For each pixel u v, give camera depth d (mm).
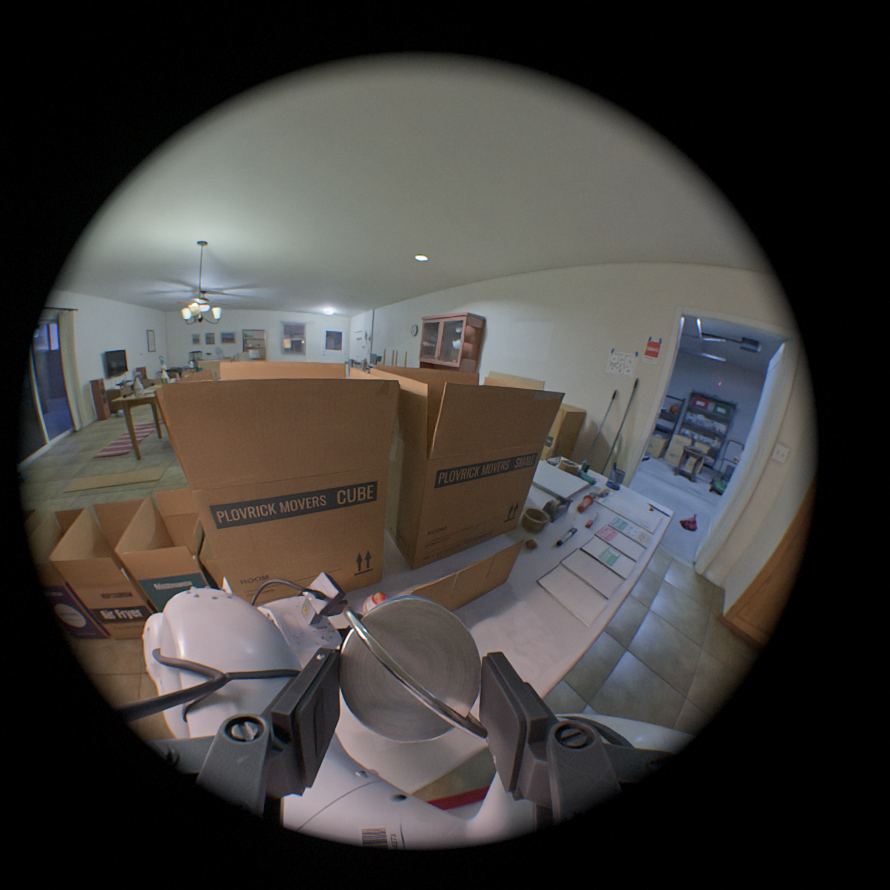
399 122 719
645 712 610
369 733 266
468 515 624
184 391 228
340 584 495
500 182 1132
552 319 2468
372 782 61
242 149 756
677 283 1335
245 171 966
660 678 742
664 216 872
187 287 3582
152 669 121
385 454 420
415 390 459
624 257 1585
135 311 4062
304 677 56
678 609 1120
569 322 2304
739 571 1008
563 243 1721
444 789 469
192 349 6755
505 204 1369
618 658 908
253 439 298
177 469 2095
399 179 1228
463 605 512
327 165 1055
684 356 4783
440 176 1165
